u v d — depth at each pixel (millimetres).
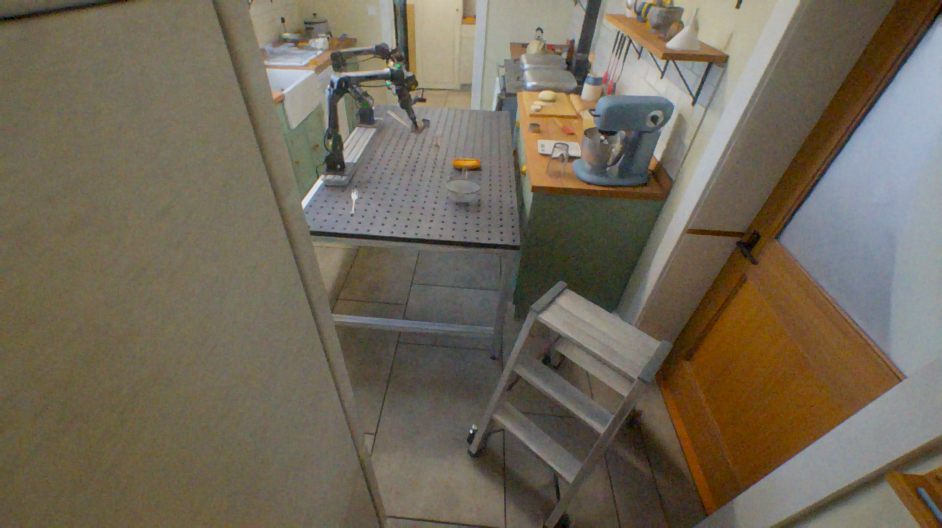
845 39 1078
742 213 1457
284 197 490
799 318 1233
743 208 1443
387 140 2309
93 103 239
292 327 537
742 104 1238
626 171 1763
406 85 1860
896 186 995
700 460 1679
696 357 1782
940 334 880
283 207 495
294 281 533
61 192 224
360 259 2705
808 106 1197
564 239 1914
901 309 963
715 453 1585
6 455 207
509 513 1532
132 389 283
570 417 1849
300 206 535
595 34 2992
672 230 1613
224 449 400
